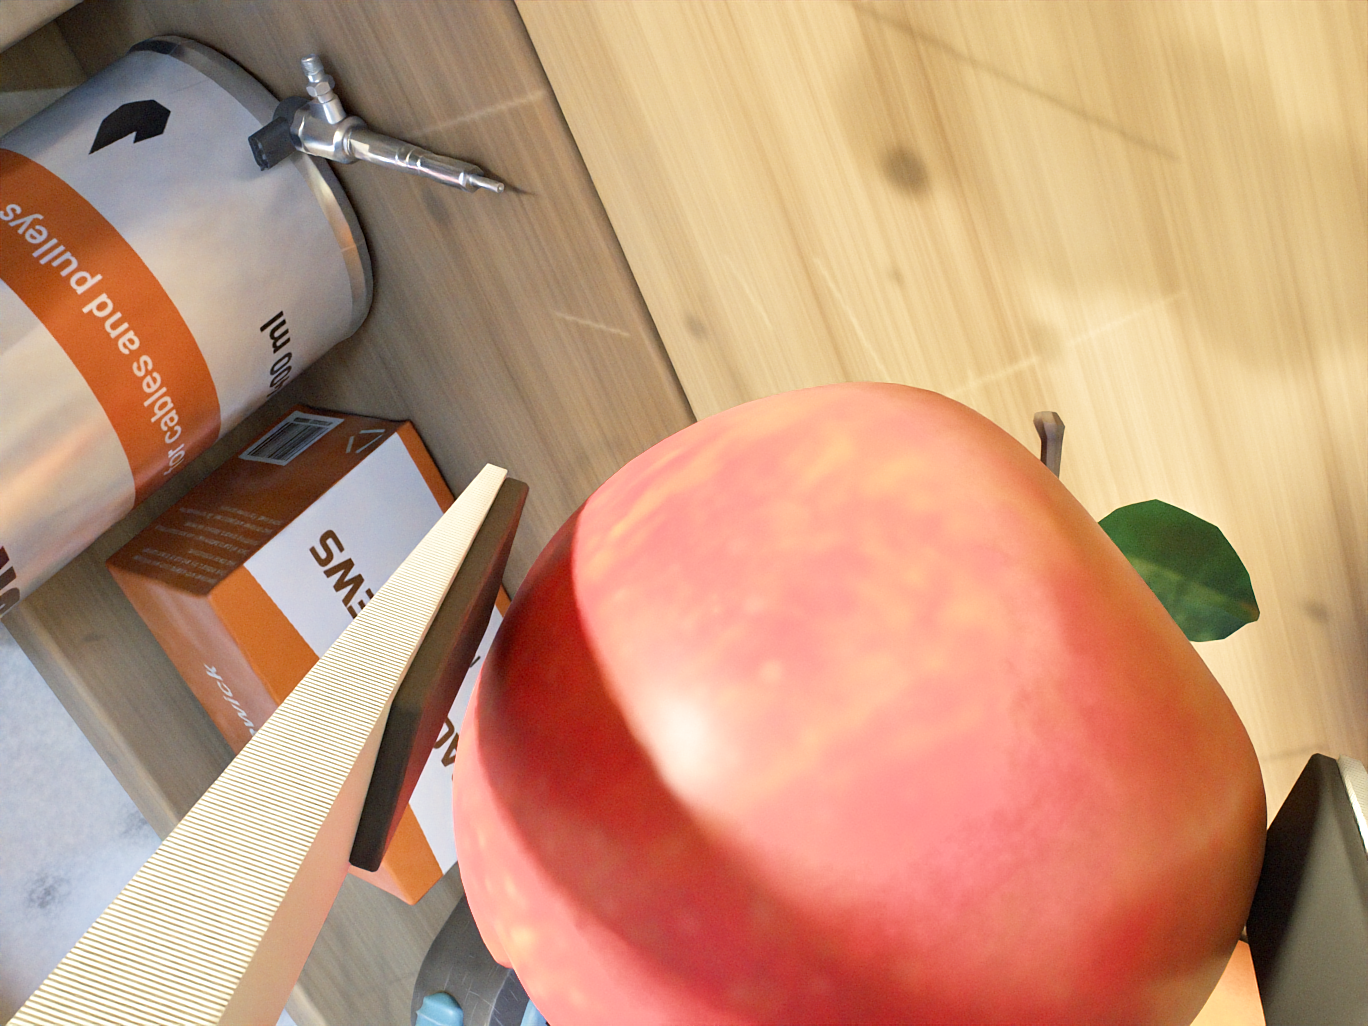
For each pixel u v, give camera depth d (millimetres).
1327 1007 121
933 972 117
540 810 126
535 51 260
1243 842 129
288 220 309
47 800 407
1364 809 131
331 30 289
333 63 295
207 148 303
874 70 216
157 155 300
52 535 294
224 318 303
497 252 298
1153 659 125
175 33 323
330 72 297
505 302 307
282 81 309
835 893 116
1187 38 184
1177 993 127
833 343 254
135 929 86
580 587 131
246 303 306
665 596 124
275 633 343
